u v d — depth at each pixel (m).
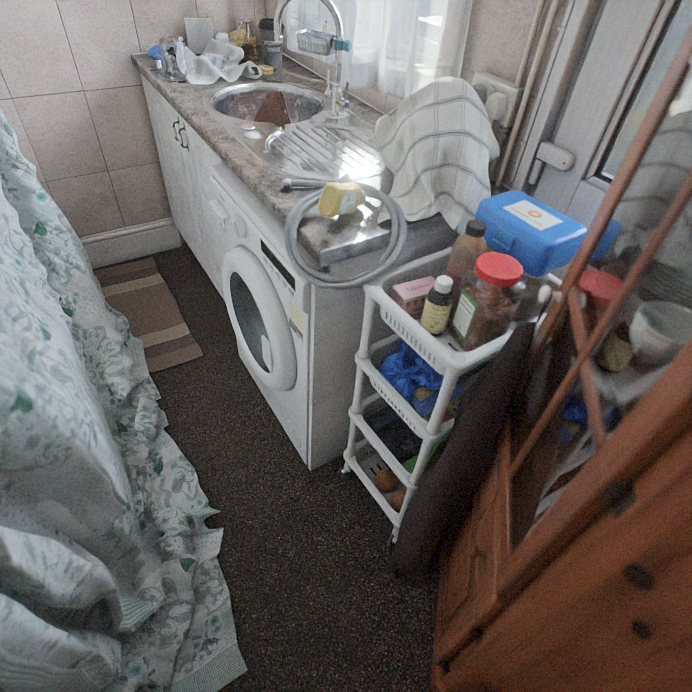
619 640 0.567
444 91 1.041
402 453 1.327
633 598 0.525
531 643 0.739
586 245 0.720
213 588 1.342
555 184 1.152
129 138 2.068
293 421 1.569
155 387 1.838
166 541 1.347
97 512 0.983
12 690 0.807
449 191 1.123
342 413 1.484
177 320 2.111
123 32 1.819
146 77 1.771
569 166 1.088
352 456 1.512
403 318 0.947
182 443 1.672
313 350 1.194
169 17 1.866
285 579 1.373
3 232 1.052
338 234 1.034
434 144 1.042
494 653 0.859
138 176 2.191
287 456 1.662
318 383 1.302
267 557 1.414
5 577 0.772
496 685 0.897
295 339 1.264
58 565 0.825
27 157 1.912
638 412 0.470
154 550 1.400
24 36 1.676
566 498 0.597
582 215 1.120
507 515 0.832
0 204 1.231
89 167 2.057
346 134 1.455
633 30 0.901
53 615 0.968
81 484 0.899
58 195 2.062
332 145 1.388
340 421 1.511
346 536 1.474
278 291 1.250
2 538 0.671
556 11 0.977
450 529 1.269
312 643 1.264
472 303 0.936
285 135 1.417
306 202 1.064
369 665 1.236
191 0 1.869
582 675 0.654
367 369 1.159
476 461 0.995
